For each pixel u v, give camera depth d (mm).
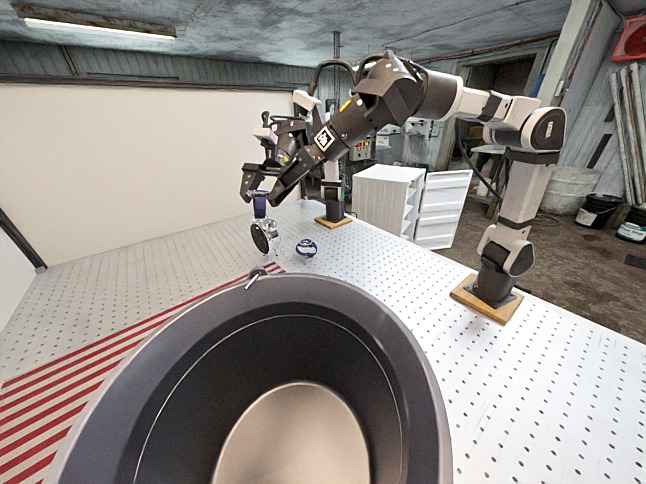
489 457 324
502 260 503
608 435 341
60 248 783
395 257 772
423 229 2283
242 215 1136
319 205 1227
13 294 620
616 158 3004
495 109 334
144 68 3550
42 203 719
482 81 6415
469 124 6891
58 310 601
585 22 2024
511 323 523
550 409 373
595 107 3060
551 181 3065
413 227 2271
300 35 2933
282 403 389
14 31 2506
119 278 714
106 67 3318
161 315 572
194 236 951
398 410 236
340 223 987
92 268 767
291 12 2263
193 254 826
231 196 1075
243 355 353
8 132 631
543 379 414
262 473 314
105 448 186
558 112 332
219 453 332
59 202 741
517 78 6386
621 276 1997
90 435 182
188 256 815
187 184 945
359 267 728
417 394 209
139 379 230
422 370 213
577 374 421
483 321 530
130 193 843
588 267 2120
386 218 1871
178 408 269
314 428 357
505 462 319
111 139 760
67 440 172
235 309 323
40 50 2937
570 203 3000
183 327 279
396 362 249
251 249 845
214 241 908
